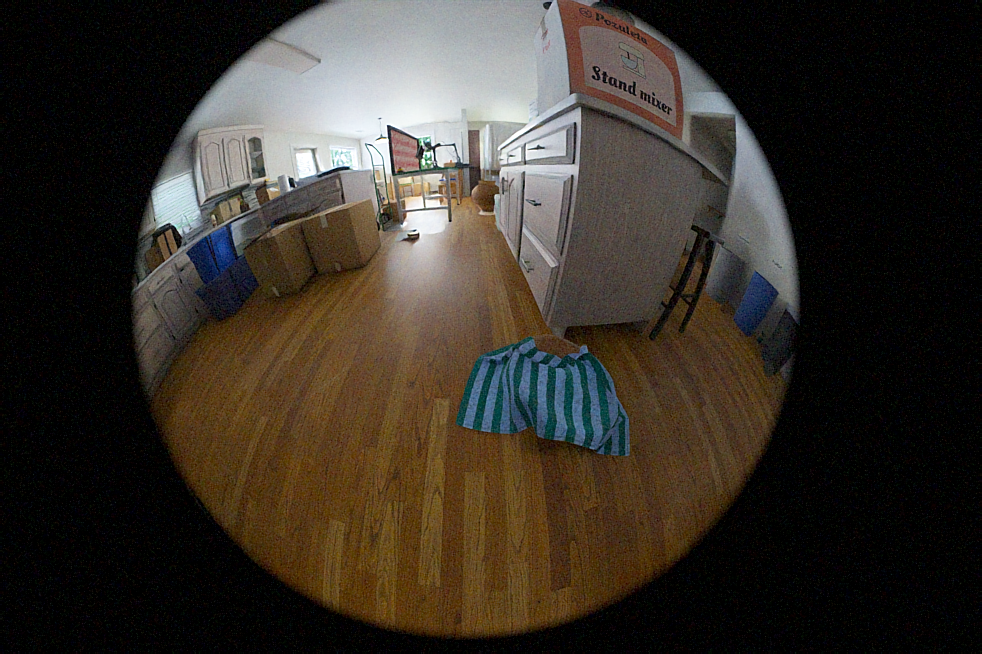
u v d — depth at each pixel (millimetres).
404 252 1750
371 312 1062
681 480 233
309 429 510
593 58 194
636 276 601
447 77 1839
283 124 1665
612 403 453
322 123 2463
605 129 324
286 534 164
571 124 359
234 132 819
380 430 551
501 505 363
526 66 1403
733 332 640
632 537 168
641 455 379
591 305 691
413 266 1498
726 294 845
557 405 509
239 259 1157
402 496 383
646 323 767
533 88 2095
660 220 455
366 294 1215
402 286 1268
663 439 388
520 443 513
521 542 264
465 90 2387
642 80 183
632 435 448
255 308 1161
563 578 137
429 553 245
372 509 336
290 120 1672
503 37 823
